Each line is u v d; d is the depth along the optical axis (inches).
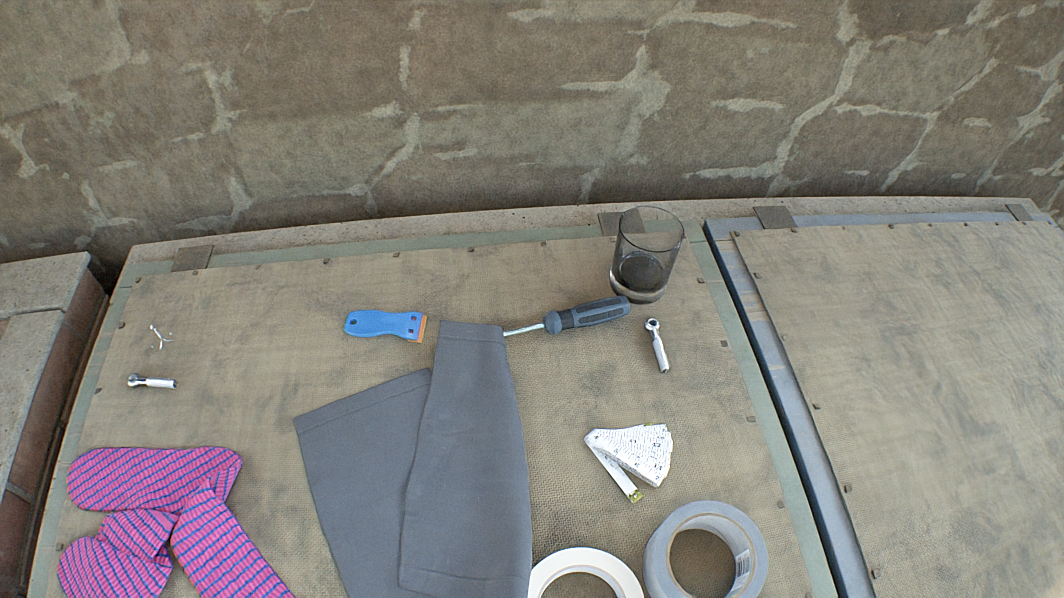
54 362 26.04
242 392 22.78
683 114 33.15
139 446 20.62
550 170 35.51
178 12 23.05
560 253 28.69
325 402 22.74
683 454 21.78
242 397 22.62
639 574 18.67
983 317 26.89
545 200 37.09
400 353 24.50
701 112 33.08
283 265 27.64
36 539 21.70
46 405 24.82
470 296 26.78
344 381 23.44
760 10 27.55
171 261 27.77
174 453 20.44
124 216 32.50
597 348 25.05
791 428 22.78
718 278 28.13
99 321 30.99
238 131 29.64
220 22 24.01
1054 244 31.71
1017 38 28.64
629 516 20.14
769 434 22.51
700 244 29.68
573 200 37.81
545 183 36.03
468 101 30.74
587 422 22.66
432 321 25.69
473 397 22.97
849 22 28.48
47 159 27.44
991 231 31.93
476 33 27.07
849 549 19.15
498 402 22.47
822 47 29.64
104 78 24.68
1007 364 24.70
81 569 16.37
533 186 36.01
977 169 38.94
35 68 22.72
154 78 25.36
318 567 18.30
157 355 23.71
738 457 21.68
